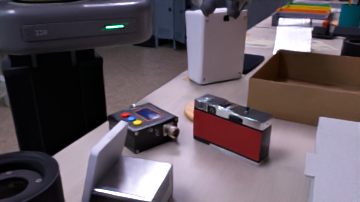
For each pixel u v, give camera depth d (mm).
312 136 503
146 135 459
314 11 1509
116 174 343
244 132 425
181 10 4279
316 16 1387
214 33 674
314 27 1148
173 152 460
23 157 289
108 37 615
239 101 630
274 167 427
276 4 4395
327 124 388
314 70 723
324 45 1053
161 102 625
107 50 4722
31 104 797
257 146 417
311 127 530
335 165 310
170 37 4646
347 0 2223
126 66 3992
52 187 253
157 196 325
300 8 1553
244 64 827
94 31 599
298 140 491
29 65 771
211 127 461
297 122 545
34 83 783
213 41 680
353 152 331
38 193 240
